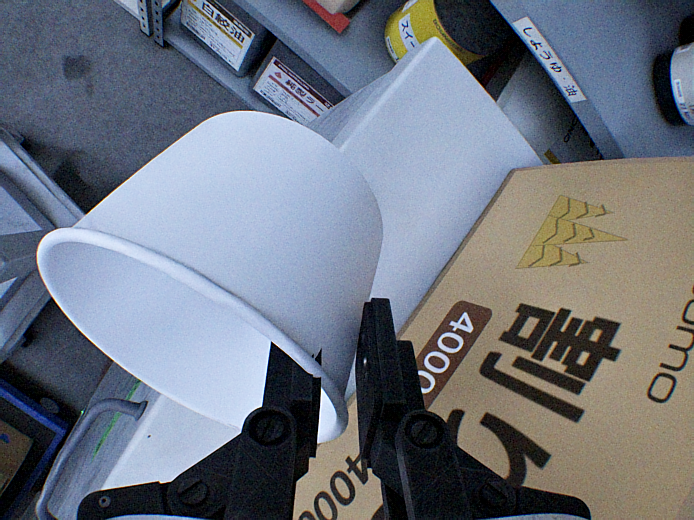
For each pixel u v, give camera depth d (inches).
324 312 4.37
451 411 11.10
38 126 35.53
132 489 3.07
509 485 3.40
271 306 3.81
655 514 5.61
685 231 8.48
